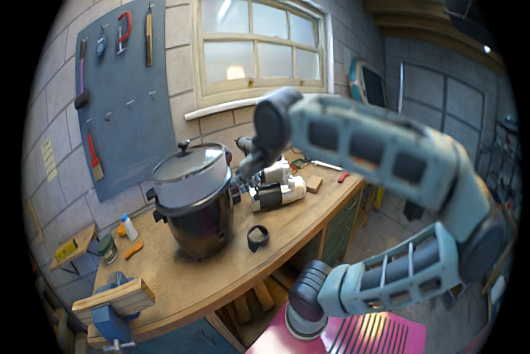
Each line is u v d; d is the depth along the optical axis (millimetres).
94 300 111
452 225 79
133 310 195
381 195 1750
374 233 1511
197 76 737
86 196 356
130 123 493
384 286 184
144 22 359
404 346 238
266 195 613
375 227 1581
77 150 272
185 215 339
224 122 853
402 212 1661
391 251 226
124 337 134
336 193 707
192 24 592
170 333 312
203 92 808
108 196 469
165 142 652
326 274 384
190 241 371
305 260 991
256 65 966
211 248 416
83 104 231
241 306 880
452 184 75
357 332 385
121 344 115
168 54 528
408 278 144
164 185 300
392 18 1375
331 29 1151
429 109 1810
